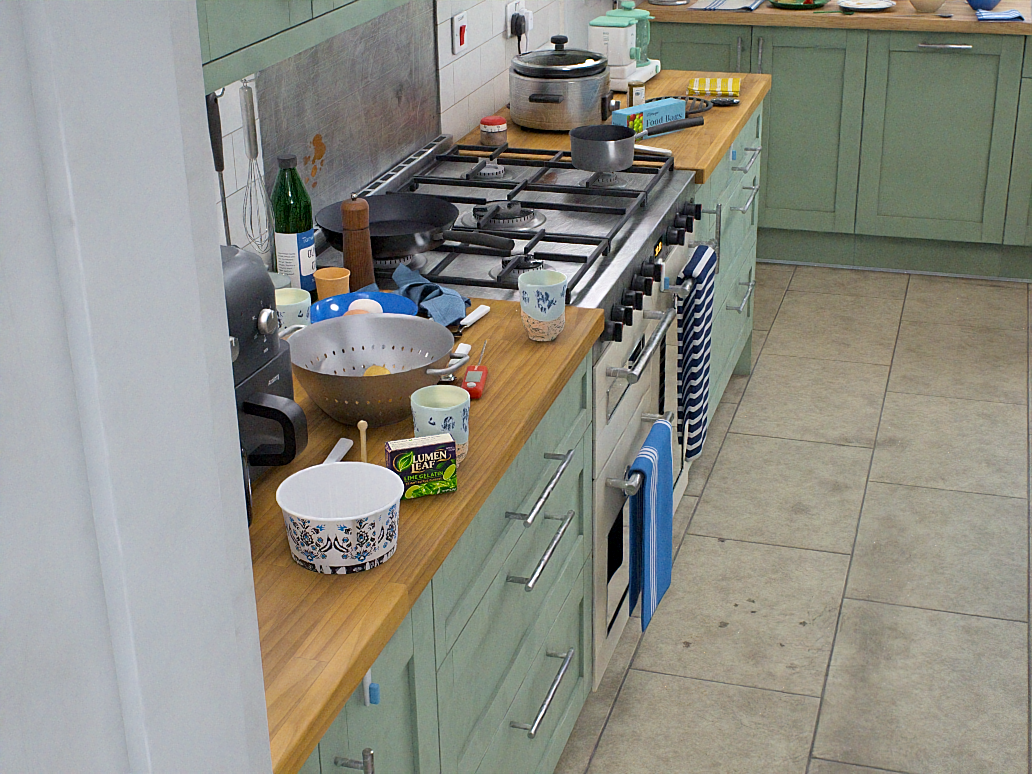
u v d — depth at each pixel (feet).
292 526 5.782
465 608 6.694
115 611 2.731
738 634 10.829
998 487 12.830
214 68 5.931
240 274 6.129
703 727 9.828
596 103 11.966
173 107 2.672
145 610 2.773
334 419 7.106
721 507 12.585
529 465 7.577
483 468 6.610
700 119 10.678
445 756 6.626
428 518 6.200
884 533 12.136
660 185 10.685
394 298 8.262
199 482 2.908
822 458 13.391
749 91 13.292
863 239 17.841
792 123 17.371
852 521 12.326
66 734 2.658
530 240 9.153
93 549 2.673
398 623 5.664
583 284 8.816
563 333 8.065
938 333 16.071
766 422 14.095
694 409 10.556
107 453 2.600
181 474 2.840
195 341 2.834
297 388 7.448
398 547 5.984
